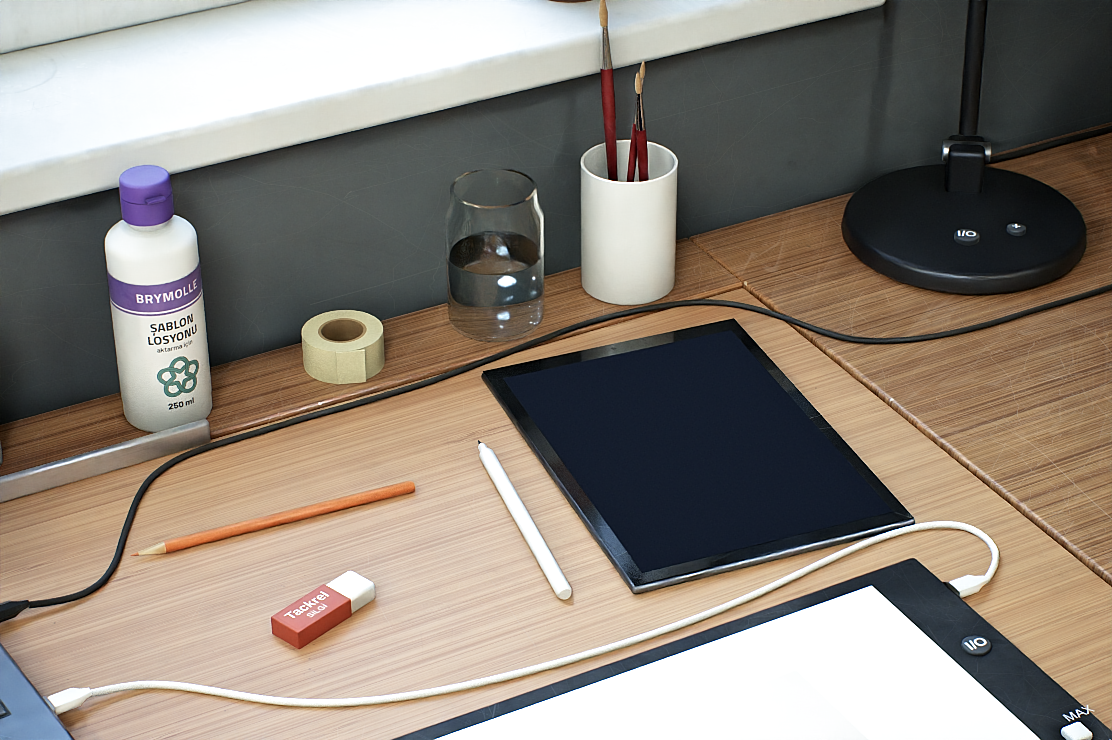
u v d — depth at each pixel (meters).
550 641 1.343
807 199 1.803
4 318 1.525
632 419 1.519
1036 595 1.375
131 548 1.419
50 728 1.262
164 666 1.326
